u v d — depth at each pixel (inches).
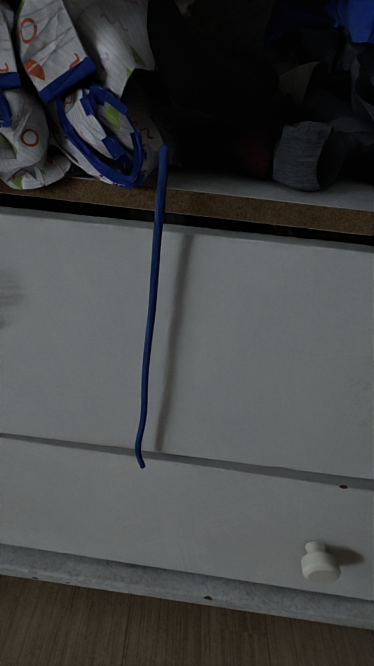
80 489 16.90
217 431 14.06
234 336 11.71
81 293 11.37
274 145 10.89
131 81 10.02
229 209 9.75
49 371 13.20
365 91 12.29
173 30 8.37
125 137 8.75
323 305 10.86
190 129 11.59
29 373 13.34
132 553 19.51
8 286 11.47
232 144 10.89
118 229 10.19
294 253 10.11
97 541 19.21
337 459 14.30
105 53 8.00
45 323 12.10
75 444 15.55
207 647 20.03
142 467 14.52
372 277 10.27
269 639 20.55
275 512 16.37
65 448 15.44
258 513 16.53
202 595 19.43
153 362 12.56
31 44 7.91
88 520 18.22
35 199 23.80
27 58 8.06
